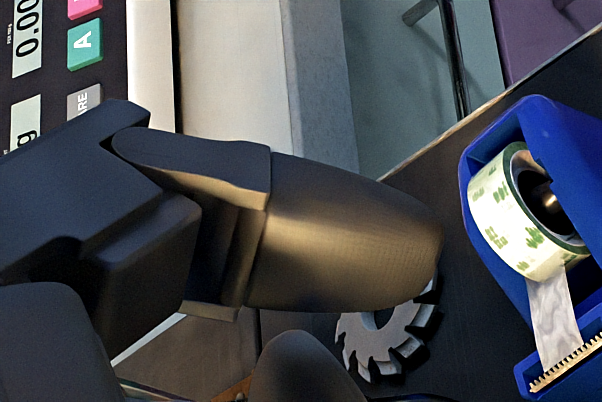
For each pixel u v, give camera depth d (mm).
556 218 513
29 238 208
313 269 237
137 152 231
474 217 507
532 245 497
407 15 991
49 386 183
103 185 222
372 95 933
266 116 841
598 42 575
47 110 912
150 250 217
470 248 601
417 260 242
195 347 741
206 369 728
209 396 719
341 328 639
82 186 221
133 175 226
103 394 186
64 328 192
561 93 583
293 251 235
